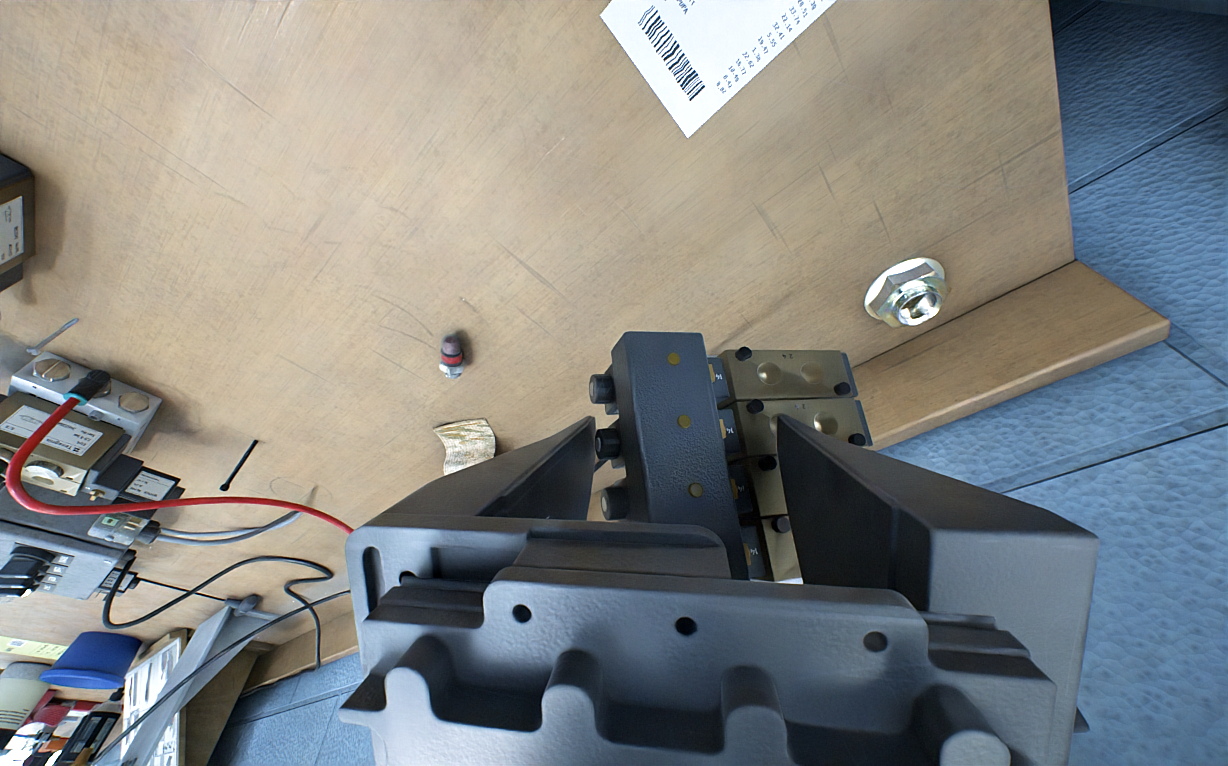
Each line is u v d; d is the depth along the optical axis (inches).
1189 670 7.68
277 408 15.32
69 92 8.60
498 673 2.20
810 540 4.24
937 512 2.60
